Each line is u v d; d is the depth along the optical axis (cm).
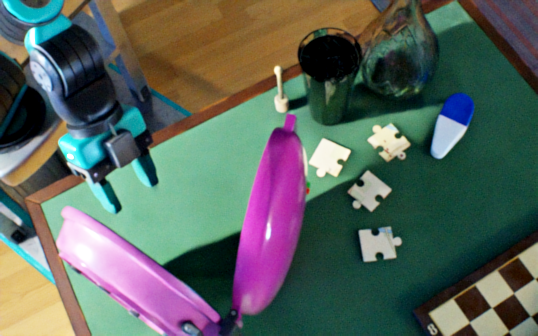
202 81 189.3
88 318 87.5
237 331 72.2
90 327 86.9
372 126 97.4
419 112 97.9
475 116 96.8
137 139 77.9
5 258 169.2
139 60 194.5
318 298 86.5
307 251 89.5
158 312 67.1
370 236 89.4
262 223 67.9
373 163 94.7
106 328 86.7
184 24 199.2
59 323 160.4
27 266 167.8
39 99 107.5
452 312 82.9
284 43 193.2
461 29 104.1
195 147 98.0
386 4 196.4
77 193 96.1
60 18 70.2
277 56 191.3
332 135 97.2
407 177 93.3
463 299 83.5
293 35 194.2
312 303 86.2
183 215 93.3
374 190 92.3
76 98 72.1
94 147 74.0
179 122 100.1
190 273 89.3
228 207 93.3
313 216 91.7
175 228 92.5
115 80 174.6
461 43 102.9
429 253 88.0
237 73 189.6
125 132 74.4
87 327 86.9
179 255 90.6
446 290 84.2
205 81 189.2
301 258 89.1
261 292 71.1
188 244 91.2
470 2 106.3
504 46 102.0
